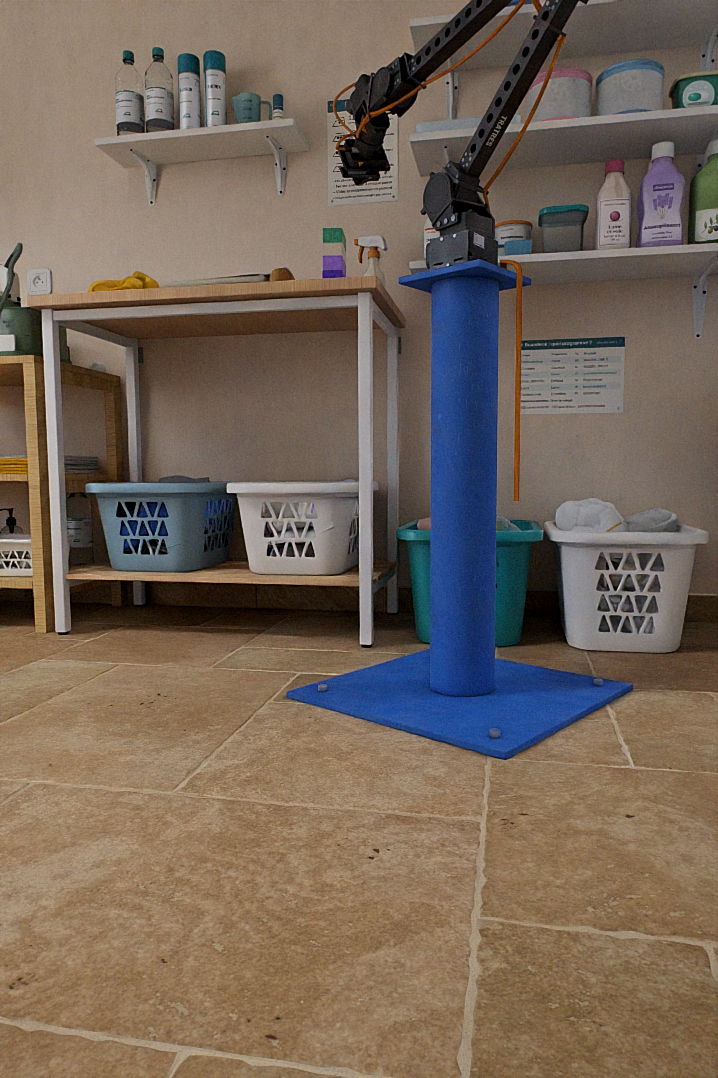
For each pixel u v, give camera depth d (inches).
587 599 69.63
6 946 26.85
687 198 80.22
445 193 53.11
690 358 81.62
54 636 78.21
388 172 85.97
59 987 24.69
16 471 80.68
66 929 27.84
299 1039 22.37
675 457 82.86
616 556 69.25
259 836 34.90
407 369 87.72
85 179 93.33
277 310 71.57
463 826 35.81
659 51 79.44
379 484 89.63
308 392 90.29
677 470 82.94
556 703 53.10
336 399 89.70
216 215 90.49
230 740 47.49
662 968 25.48
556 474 85.52
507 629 71.82
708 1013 23.35
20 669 64.98
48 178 94.28
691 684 59.42
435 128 76.23
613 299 82.60
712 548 82.98
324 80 86.51
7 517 94.43
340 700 54.06
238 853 33.35
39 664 66.66
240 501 76.49
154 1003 23.92
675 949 26.49
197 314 73.19
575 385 84.14
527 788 40.04
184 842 34.36
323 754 45.02
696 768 42.61
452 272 51.06
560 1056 21.67
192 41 89.10
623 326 82.66
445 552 54.31
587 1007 23.64
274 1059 21.68
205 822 36.33
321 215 88.02
